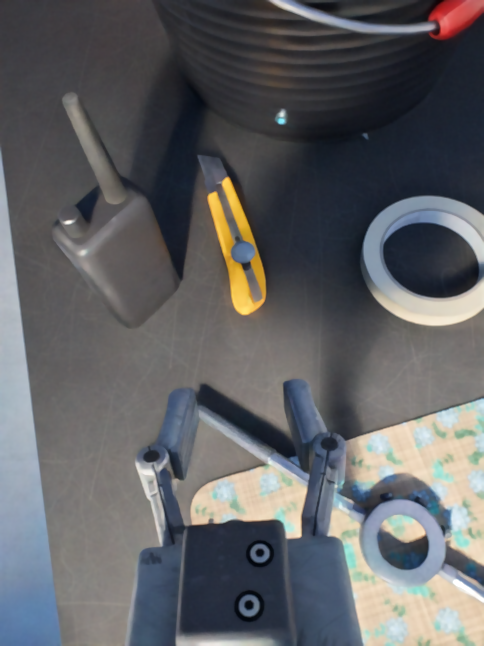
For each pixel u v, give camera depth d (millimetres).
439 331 365
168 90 475
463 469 327
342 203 413
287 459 329
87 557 324
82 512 335
